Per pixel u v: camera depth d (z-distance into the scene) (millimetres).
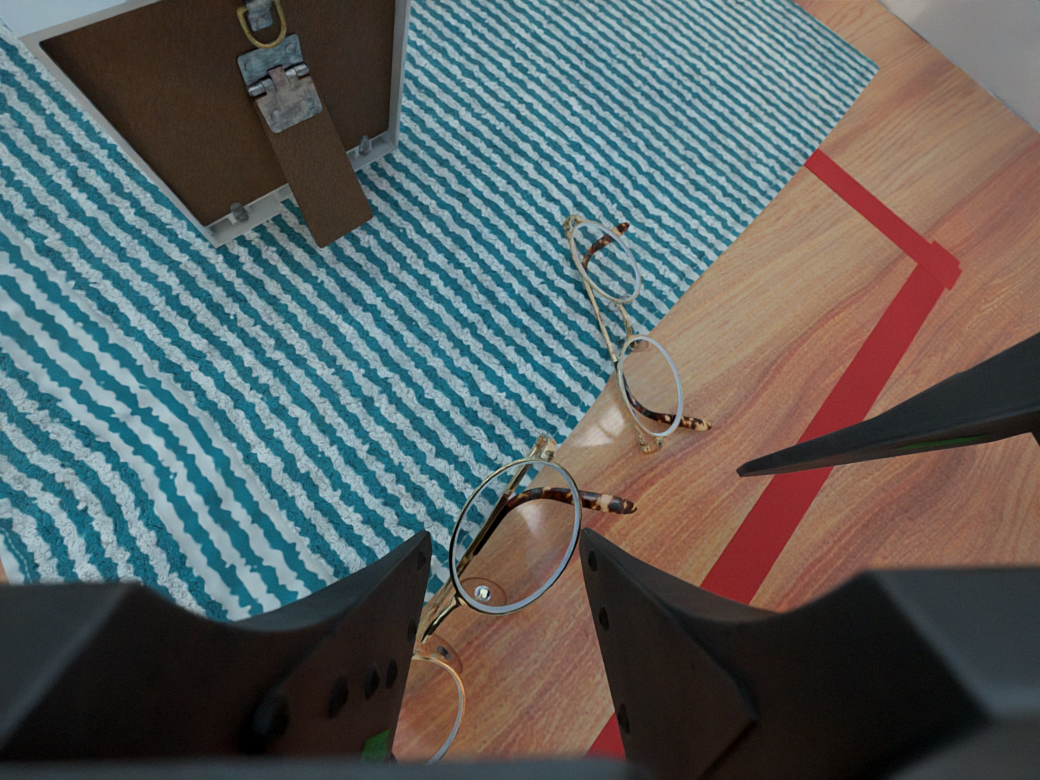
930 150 320
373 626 85
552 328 218
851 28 349
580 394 210
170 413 177
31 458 164
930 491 233
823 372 244
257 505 172
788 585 204
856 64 329
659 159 265
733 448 220
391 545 176
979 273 290
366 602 81
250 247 203
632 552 196
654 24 301
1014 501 240
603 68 280
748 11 325
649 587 83
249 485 174
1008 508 238
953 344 267
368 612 82
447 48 262
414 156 235
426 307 210
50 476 163
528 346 213
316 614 69
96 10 93
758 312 248
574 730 172
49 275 184
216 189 173
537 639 179
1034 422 93
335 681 68
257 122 157
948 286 281
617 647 101
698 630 63
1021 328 281
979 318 277
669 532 202
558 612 183
